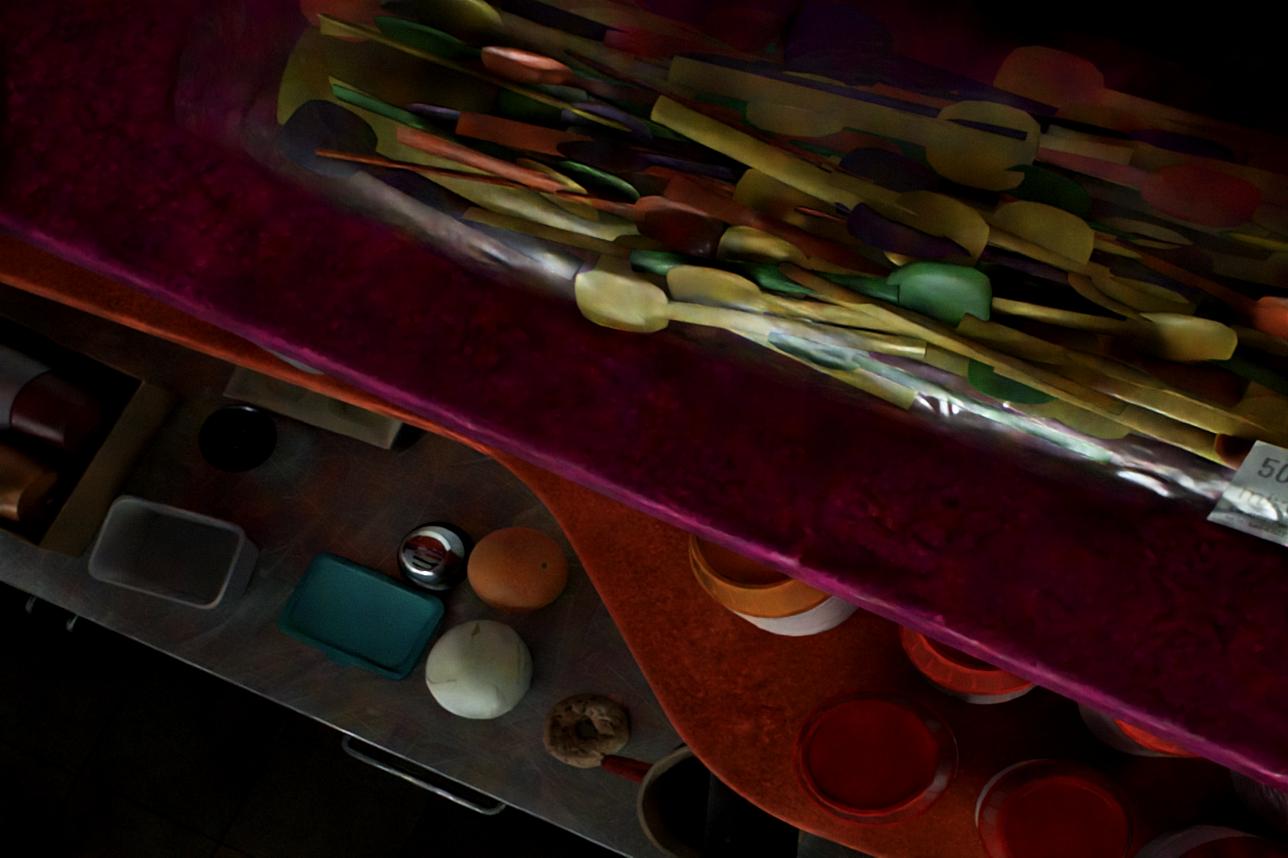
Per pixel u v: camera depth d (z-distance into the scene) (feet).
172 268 1.605
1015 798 2.654
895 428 1.457
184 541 5.306
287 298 1.579
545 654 5.053
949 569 1.438
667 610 3.430
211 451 5.155
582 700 4.925
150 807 8.613
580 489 3.489
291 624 5.189
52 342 5.451
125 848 8.619
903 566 1.445
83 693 8.743
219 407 5.331
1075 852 2.636
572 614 5.048
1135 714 1.405
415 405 1.562
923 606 1.439
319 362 1.581
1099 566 1.414
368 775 8.404
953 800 3.287
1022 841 2.653
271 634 5.228
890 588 1.446
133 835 8.617
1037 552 1.425
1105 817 2.632
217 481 5.309
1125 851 2.684
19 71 1.656
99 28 1.643
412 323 1.552
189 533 5.305
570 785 5.002
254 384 5.234
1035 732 3.268
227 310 1.591
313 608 5.182
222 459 5.141
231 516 5.289
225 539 5.280
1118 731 2.709
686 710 3.404
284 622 5.190
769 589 2.708
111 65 1.637
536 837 8.210
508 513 5.115
